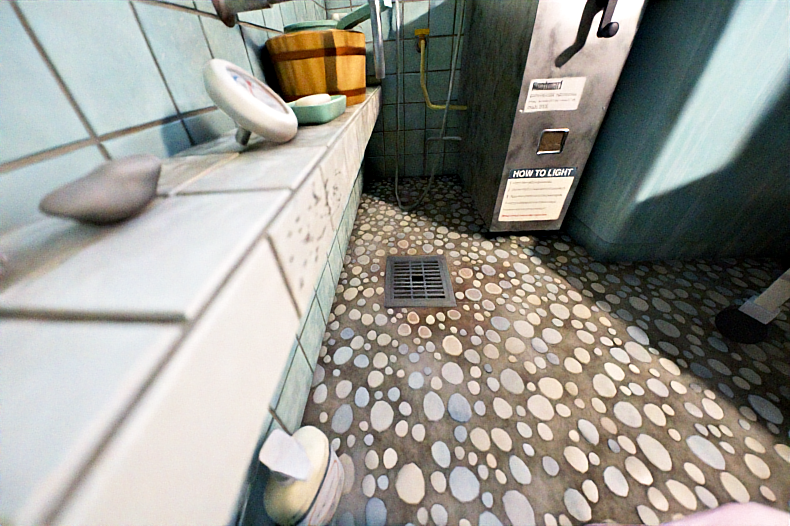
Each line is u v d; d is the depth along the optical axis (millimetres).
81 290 94
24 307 89
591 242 687
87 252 118
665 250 637
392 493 334
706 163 496
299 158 220
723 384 402
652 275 619
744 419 361
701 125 456
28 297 93
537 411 398
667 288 581
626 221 586
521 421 391
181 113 291
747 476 310
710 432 354
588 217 688
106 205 124
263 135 241
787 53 382
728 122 450
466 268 686
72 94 186
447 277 661
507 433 379
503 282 633
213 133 343
